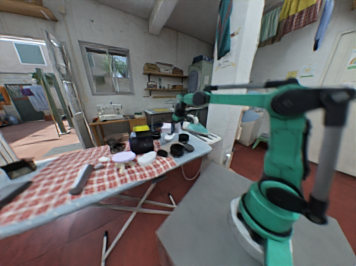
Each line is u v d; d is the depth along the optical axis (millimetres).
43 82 2349
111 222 811
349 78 1091
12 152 1439
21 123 4157
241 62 579
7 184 279
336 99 100
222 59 648
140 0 1359
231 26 561
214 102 289
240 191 378
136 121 1728
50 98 2499
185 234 259
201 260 213
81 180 294
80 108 1575
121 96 1897
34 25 1124
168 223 285
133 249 656
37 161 1593
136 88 1997
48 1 1122
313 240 227
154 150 516
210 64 2196
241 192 374
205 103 303
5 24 1004
